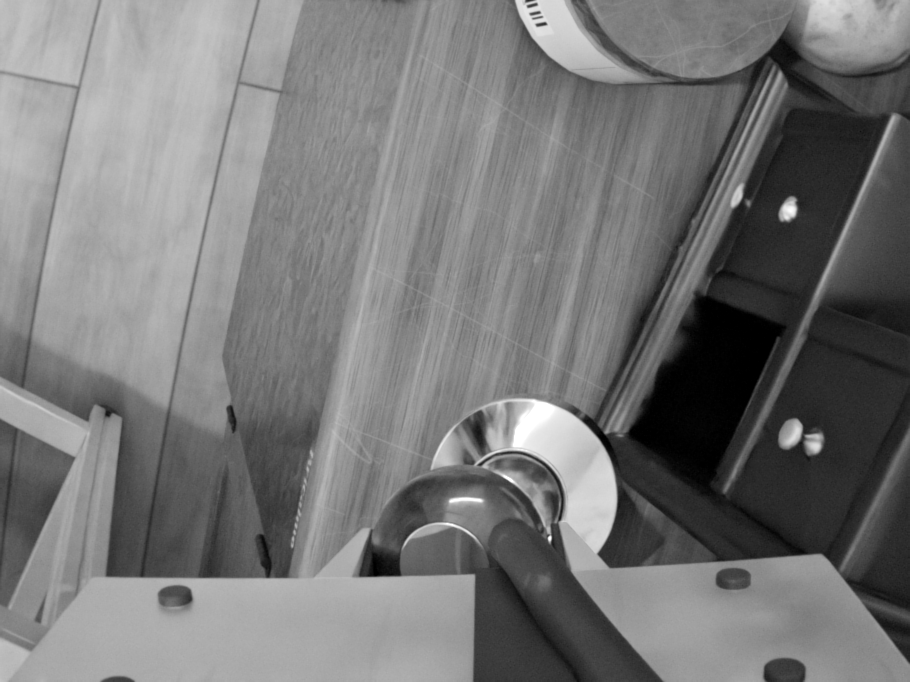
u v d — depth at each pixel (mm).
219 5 1306
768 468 475
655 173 579
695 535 469
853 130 509
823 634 160
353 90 780
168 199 1336
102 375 1355
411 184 545
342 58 865
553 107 557
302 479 682
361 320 551
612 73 509
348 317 565
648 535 620
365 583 189
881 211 486
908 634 395
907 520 406
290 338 832
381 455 568
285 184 1051
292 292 867
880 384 430
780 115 569
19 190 1282
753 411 495
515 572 173
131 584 189
